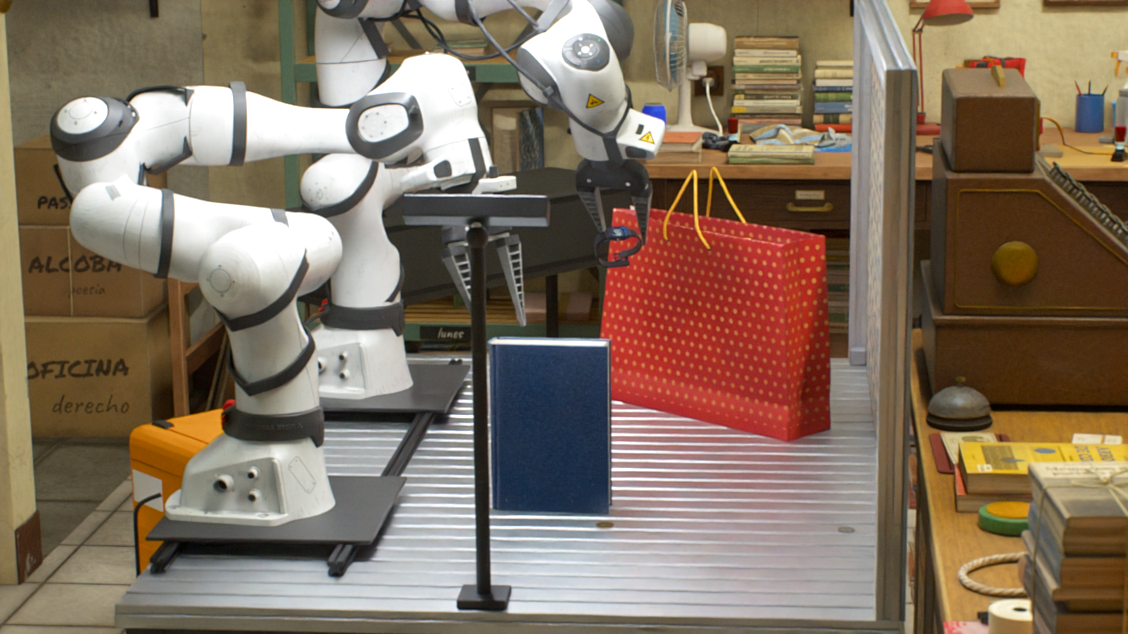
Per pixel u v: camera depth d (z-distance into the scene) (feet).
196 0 22.976
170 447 14.907
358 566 9.777
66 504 19.954
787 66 22.033
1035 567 6.884
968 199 10.292
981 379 10.448
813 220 20.466
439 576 9.640
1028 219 10.286
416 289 18.296
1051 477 6.793
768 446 11.529
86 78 23.256
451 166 10.332
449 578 9.614
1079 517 6.424
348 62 11.990
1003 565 8.380
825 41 22.460
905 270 8.760
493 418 10.442
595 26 11.004
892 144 8.662
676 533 10.175
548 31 11.013
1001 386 10.446
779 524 10.288
